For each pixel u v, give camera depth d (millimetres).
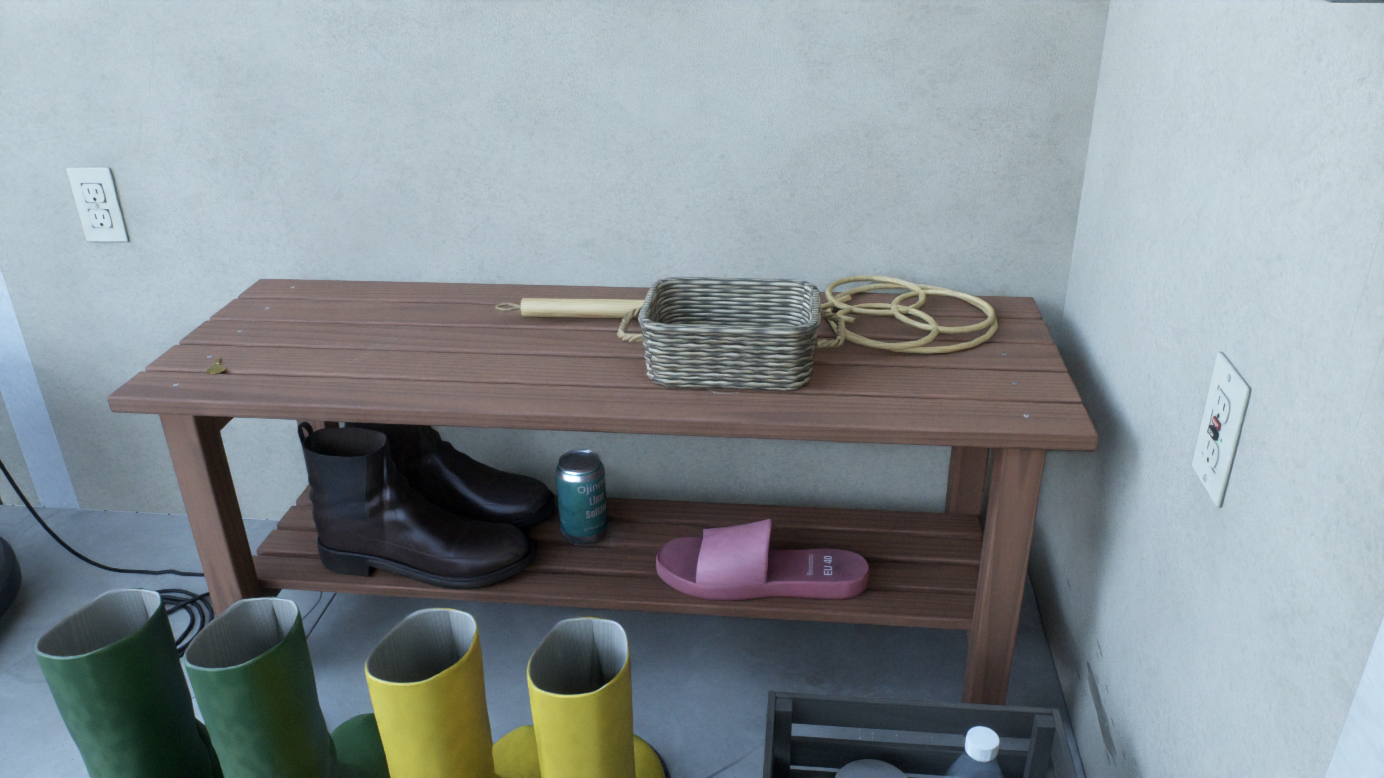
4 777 1271
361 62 1397
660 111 1382
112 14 1405
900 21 1296
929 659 1433
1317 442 714
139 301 1605
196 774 1077
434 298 1439
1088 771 1237
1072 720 1318
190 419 1217
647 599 1331
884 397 1154
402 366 1248
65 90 1462
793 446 1589
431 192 1470
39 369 1686
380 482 1333
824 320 1345
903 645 1459
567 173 1435
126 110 1466
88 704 938
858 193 1401
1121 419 1163
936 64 1315
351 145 1452
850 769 1076
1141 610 1071
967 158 1363
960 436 1090
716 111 1373
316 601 1571
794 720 1111
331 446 1375
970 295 1368
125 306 1612
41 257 1590
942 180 1380
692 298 1276
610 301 1345
